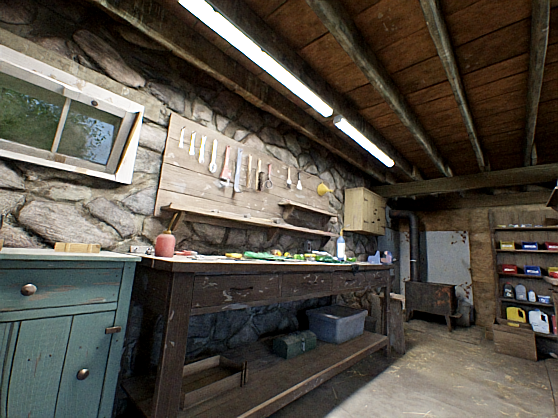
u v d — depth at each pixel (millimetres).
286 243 2535
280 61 1564
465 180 3246
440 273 4402
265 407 1280
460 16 1401
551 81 1841
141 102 1596
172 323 969
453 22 1439
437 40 1322
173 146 1714
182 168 1751
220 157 1993
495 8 1346
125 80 1543
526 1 1294
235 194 2077
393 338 2652
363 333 2548
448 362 2451
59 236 1264
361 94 2126
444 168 3249
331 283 1818
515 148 2919
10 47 1177
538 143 2771
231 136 2149
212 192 1917
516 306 3576
